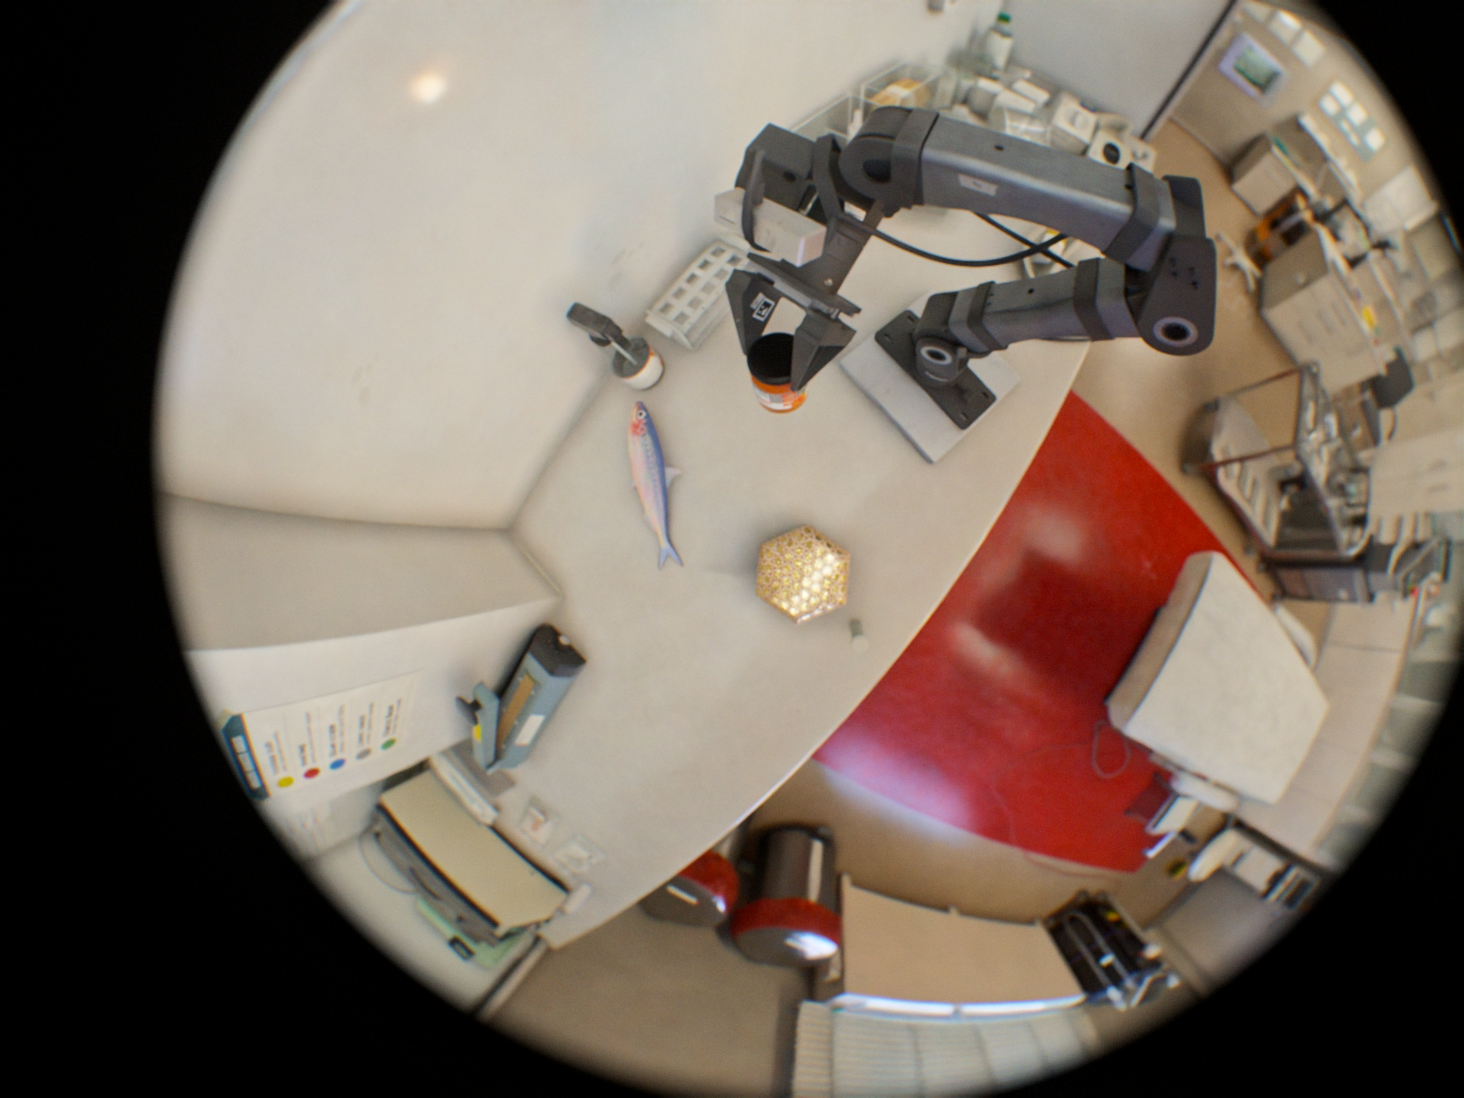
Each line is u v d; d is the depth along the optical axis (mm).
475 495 444
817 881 935
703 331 594
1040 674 1398
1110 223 184
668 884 685
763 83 403
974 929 940
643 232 456
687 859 438
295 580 125
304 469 165
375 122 90
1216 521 1483
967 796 1296
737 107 409
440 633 282
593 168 320
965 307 389
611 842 439
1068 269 299
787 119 501
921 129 206
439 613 285
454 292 269
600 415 578
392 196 149
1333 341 1179
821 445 564
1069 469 1550
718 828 456
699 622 523
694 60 298
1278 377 1043
